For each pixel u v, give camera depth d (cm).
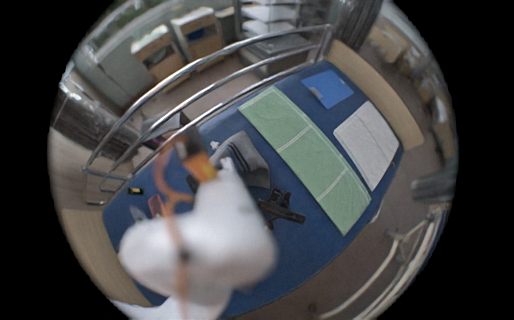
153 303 28.3
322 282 87.2
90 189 51.4
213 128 57.1
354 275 84.5
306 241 42.7
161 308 6.6
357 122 56.6
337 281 85.2
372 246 93.7
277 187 49.2
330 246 41.4
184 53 156.7
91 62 54.8
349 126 55.9
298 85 64.2
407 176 115.1
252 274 7.5
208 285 6.5
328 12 158.2
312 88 62.2
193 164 14.6
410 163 120.6
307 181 48.3
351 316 53.5
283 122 55.7
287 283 37.2
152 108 151.1
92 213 38.9
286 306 79.3
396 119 55.1
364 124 56.4
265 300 34.5
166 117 46.4
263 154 52.8
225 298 9.2
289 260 40.5
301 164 50.3
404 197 106.7
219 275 6.6
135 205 46.5
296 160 50.8
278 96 59.9
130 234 7.5
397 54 115.9
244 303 34.1
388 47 125.1
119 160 41.4
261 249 7.5
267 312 77.2
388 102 55.3
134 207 46.2
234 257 6.7
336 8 181.3
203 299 7.6
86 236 24.2
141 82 144.2
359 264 88.7
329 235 42.9
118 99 131.2
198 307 7.9
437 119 95.3
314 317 56.0
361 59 55.0
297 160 50.8
